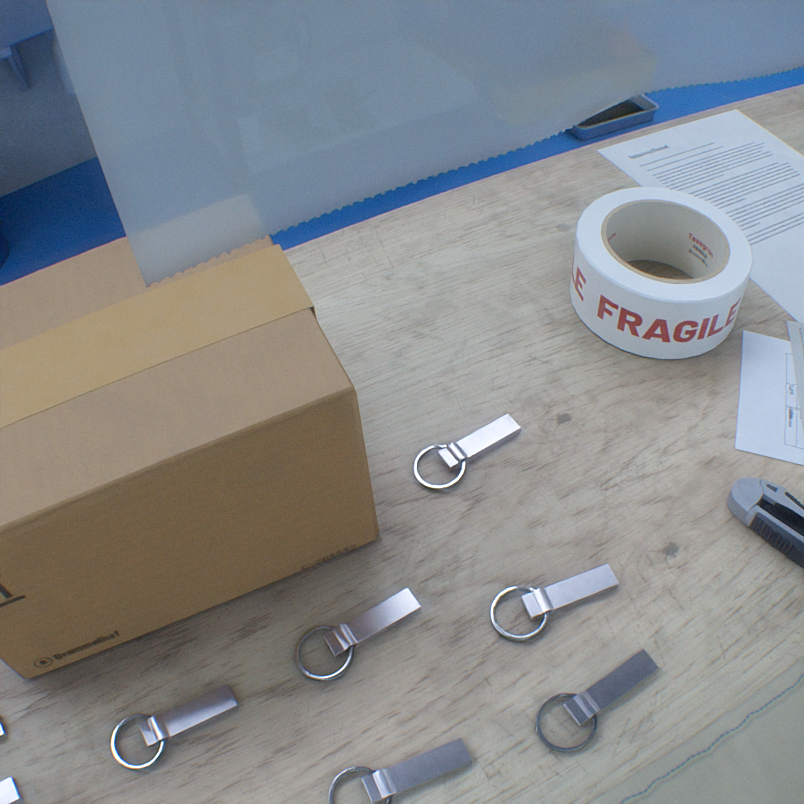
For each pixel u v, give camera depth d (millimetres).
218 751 336
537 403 452
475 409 451
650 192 494
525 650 361
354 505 367
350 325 498
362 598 382
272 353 321
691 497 407
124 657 366
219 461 303
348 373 473
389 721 343
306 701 350
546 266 524
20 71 1829
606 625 366
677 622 364
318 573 392
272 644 369
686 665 350
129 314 341
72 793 322
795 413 437
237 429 298
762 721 328
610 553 390
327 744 337
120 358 325
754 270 515
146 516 307
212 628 375
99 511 292
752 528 390
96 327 338
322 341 324
